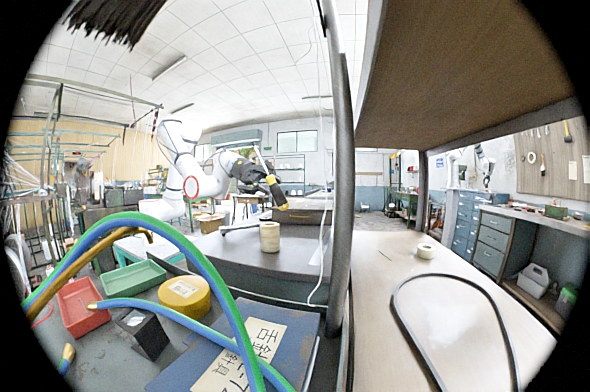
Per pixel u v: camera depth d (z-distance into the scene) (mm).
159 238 622
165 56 1755
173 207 720
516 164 747
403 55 115
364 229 3495
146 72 1937
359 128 394
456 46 68
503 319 68
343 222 134
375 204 5636
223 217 3651
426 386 58
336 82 126
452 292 196
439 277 256
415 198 3244
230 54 2263
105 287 127
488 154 1255
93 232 60
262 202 2589
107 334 62
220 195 592
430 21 57
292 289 326
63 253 645
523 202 668
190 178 469
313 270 319
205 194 503
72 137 1855
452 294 191
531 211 419
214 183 536
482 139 225
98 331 55
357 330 175
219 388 60
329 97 4167
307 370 92
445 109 202
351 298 264
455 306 159
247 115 5509
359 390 83
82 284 93
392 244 487
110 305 81
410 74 144
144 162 5504
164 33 1219
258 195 2698
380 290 262
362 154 5607
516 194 785
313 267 332
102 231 66
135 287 161
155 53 1560
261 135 6386
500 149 1004
